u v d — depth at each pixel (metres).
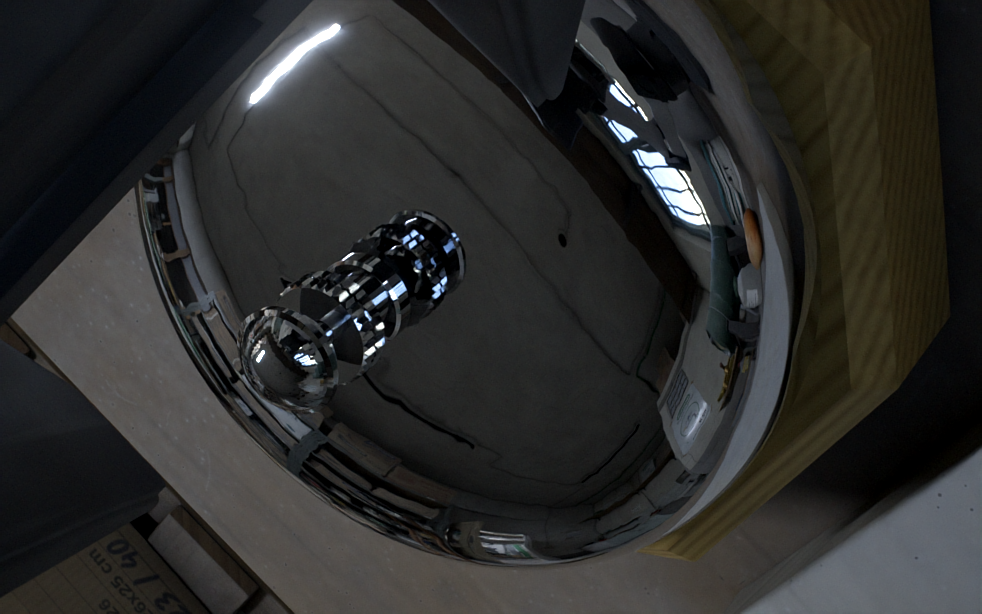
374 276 0.237
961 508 0.261
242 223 0.248
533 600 0.332
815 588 0.280
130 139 0.072
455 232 0.230
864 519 0.275
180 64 0.072
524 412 0.238
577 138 0.220
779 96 0.232
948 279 0.263
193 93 0.072
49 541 0.130
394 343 0.242
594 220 0.223
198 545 1.562
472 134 0.224
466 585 0.339
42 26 0.059
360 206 0.236
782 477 0.261
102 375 0.365
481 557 0.261
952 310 0.265
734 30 0.228
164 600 1.571
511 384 0.237
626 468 0.238
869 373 0.245
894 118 0.237
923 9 0.243
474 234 0.229
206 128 0.246
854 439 0.283
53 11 0.059
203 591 1.585
